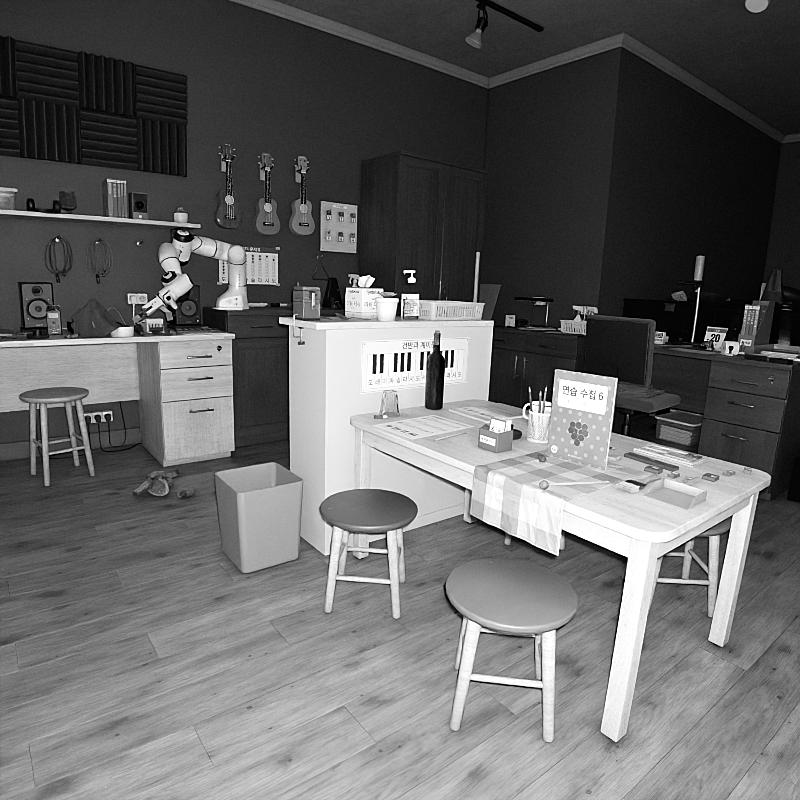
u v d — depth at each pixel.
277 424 3.539
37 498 2.525
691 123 4.459
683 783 1.145
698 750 1.235
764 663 1.547
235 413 3.349
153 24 3.055
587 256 4.106
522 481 1.387
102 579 1.874
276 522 1.988
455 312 2.353
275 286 3.843
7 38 2.629
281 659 1.519
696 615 1.791
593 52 3.856
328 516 1.696
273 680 1.434
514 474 1.445
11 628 1.573
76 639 1.548
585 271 4.134
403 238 3.853
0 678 1.367
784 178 5.708
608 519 1.183
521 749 1.237
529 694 1.417
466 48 4.042
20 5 2.657
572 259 4.213
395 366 2.155
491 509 1.454
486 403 2.334
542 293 4.471
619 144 3.888
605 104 3.849
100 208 3.086
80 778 1.100
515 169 4.552
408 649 1.586
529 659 1.557
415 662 1.530
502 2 3.335
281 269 3.846
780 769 1.176
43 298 2.757
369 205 4.032
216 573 1.957
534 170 4.402
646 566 1.154
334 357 1.981
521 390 4.096
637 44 3.756
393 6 3.447
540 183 4.370
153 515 2.411
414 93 4.236
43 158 2.844
